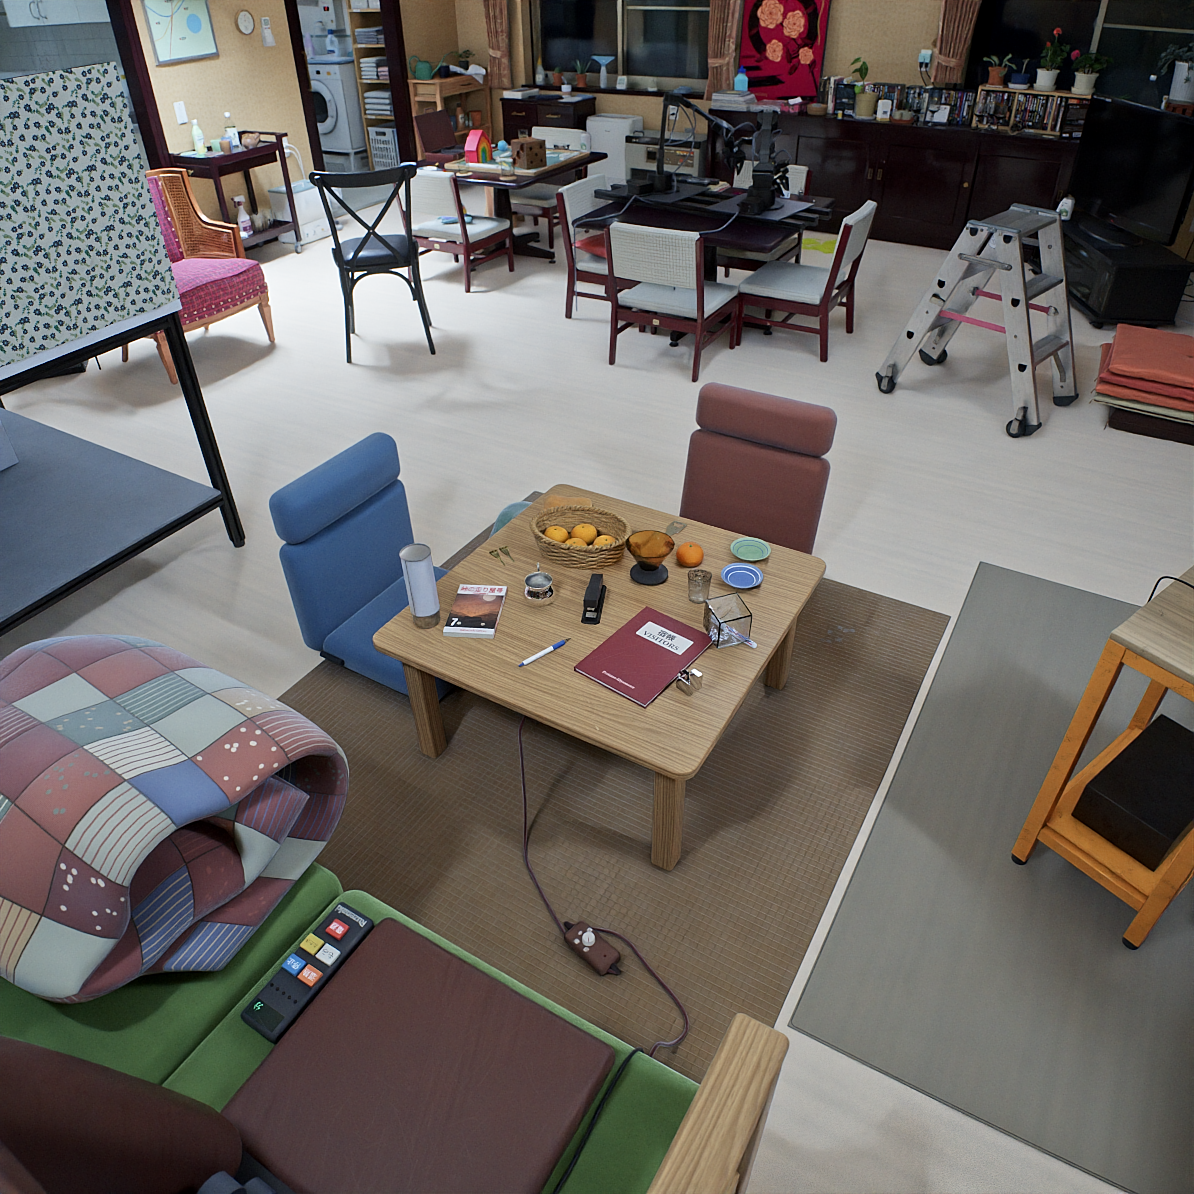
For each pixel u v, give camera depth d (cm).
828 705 227.4
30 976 110.3
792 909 179.9
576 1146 107.8
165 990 125.2
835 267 381.1
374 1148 103.3
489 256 505.3
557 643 188.7
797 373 398.9
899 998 163.5
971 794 202.5
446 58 688.1
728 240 372.3
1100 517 297.9
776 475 263.0
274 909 136.6
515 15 656.8
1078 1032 156.6
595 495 239.9
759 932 175.9
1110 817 170.4
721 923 177.8
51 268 209.2
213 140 520.6
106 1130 77.8
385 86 742.6
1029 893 180.7
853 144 550.3
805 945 173.3
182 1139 88.5
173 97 505.7
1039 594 262.9
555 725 172.4
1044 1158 140.1
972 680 233.4
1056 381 364.4
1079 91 488.3
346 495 229.6
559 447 345.1
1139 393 336.5
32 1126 69.5
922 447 340.2
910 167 540.2
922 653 242.9
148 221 227.7
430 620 193.8
